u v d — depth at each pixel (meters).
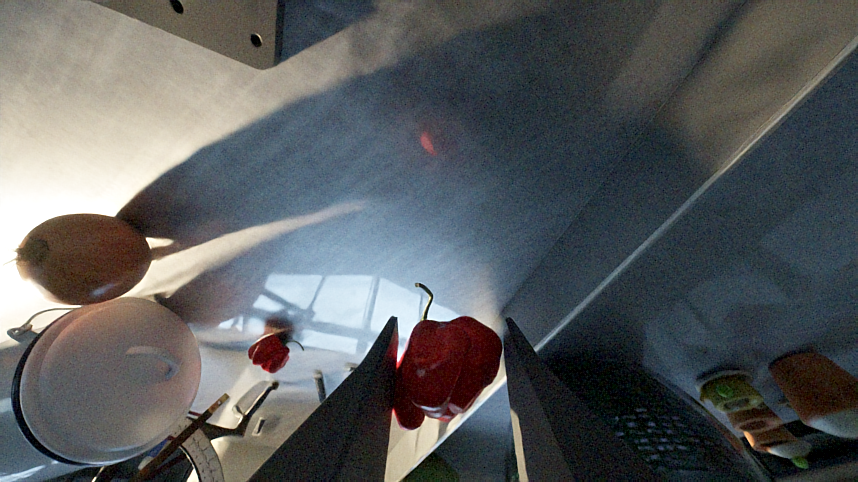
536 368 0.089
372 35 0.168
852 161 0.209
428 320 0.114
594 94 0.185
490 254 0.272
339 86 0.185
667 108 0.183
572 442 0.067
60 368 0.223
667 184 0.169
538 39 0.167
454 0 0.157
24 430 0.204
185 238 0.267
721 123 0.149
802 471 1.441
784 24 0.134
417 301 0.317
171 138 0.208
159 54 0.176
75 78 0.185
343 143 0.208
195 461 0.382
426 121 0.197
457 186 0.228
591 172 0.218
